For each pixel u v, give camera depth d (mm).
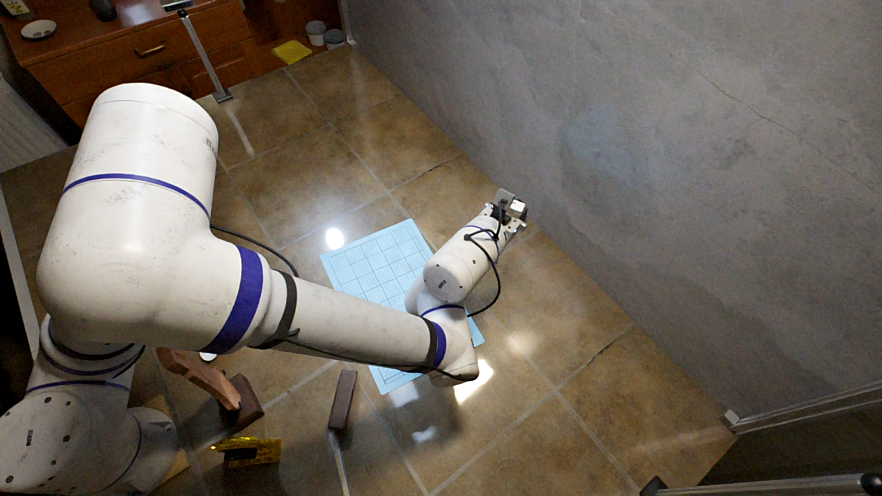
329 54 1749
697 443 1015
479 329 1146
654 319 1101
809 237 690
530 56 995
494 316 1167
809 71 583
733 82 667
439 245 1282
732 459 1338
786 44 588
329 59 1732
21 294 1155
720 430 1032
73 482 735
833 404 771
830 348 754
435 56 1325
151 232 398
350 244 1269
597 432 1020
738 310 874
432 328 747
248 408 975
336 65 1713
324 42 2230
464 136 1423
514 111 1143
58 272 362
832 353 756
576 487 957
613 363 1110
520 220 963
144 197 410
